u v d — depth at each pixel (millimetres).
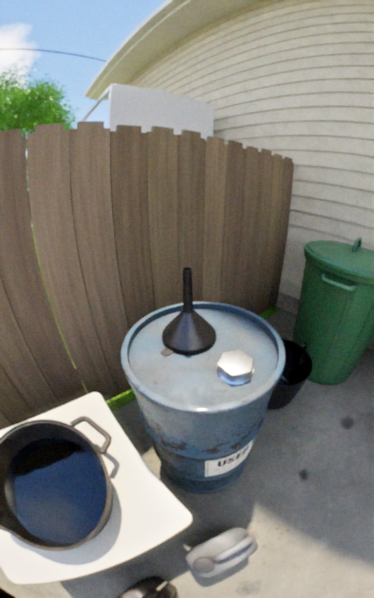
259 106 1402
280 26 904
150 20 1151
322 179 1292
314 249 982
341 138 1090
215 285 1232
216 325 560
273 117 1364
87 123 522
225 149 951
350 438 760
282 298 1835
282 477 647
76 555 136
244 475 671
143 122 1228
